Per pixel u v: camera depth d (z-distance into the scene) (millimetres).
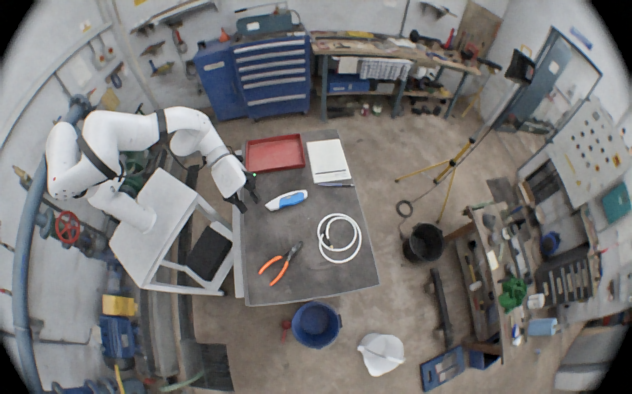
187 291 868
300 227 690
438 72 2081
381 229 1599
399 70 1514
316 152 834
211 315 1274
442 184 1801
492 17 1181
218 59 1437
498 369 908
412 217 1644
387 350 1110
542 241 1360
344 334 1241
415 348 1156
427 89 2041
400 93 1894
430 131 2140
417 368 1075
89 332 658
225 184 563
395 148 1989
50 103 463
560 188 1168
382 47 1443
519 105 1726
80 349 485
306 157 823
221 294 1275
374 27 1673
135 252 605
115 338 674
